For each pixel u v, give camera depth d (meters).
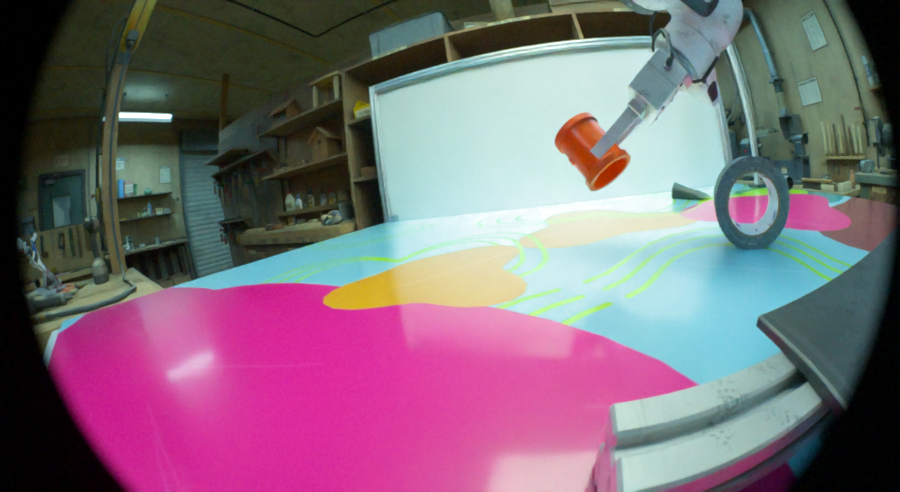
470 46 1.339
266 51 2.431
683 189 0.648
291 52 2.660
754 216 0.316
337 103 1.689
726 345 0.102
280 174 1.875
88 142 1.245
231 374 0.142
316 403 0.128
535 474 0.073
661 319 0.163
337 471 0.077
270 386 0.138
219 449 0.066
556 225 0.622
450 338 0.208
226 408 0.102
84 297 0.213
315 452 0.087
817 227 0.155
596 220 0.600
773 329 0.051
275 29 2.096
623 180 0.963
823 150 0.710
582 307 0.220
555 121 1.021
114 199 0.557
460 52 1.402
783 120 1.145
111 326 0.141
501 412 0.118
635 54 0.878
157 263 2.516
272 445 0.084
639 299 0.204
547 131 1.035
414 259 0.494
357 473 0.078
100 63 0.749
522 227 0.666
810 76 0.646
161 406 0.074
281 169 1.993
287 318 0.261
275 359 0.175
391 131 1.234
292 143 2.113
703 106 0.806
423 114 1.180
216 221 3.763
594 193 1.005
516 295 0.276
